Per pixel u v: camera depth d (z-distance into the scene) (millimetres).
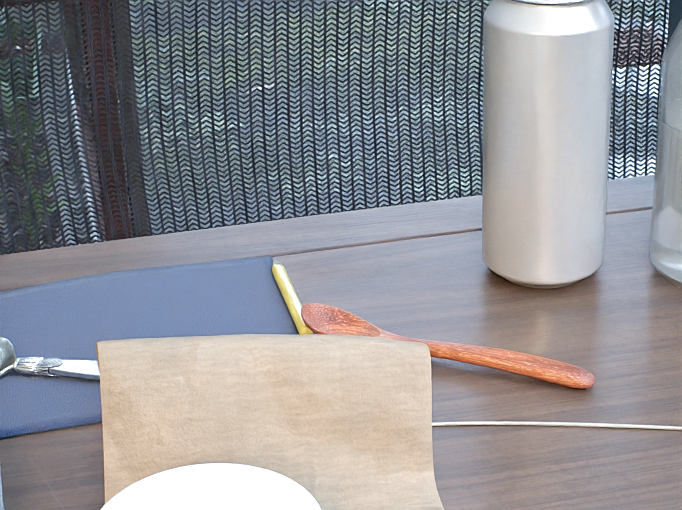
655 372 678
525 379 675
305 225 838
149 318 737
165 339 588
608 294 750
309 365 589
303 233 828
